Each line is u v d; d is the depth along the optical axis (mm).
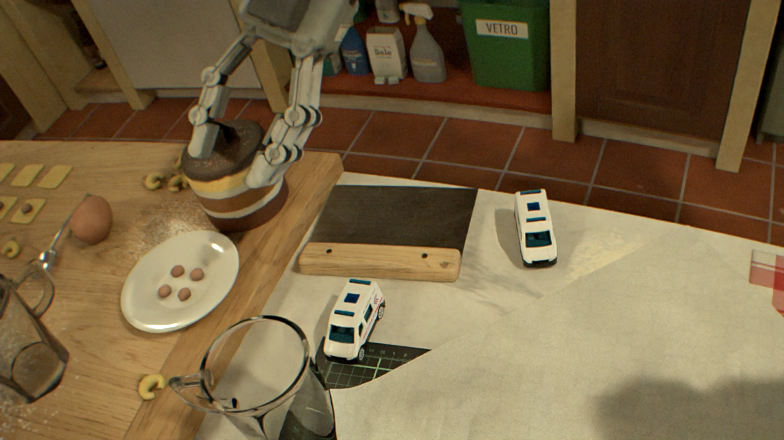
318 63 430
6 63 2023
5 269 632
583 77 1675
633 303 555
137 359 550
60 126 2294
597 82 1676
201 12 1776
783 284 552
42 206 672
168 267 587
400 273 579
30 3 1944
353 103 2055
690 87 1596
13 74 2064
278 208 609
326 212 626
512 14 1637
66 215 659
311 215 629
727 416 500
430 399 526
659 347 533
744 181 1776
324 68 1991
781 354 519
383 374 542
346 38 1881
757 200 1739
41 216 666
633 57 1571
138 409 526
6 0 1879
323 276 602
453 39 2060
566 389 523
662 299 554
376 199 628
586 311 555
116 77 2115
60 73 2163
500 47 1753
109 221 614
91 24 1902
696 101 1632
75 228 595
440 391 529
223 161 546
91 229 598
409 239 598
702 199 1753
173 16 1809
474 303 571
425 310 572
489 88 1905
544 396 521
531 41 1704
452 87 1923
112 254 617
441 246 591
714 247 578
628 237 591
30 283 615
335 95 2041
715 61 1498
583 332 546
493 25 1687
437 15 2151
